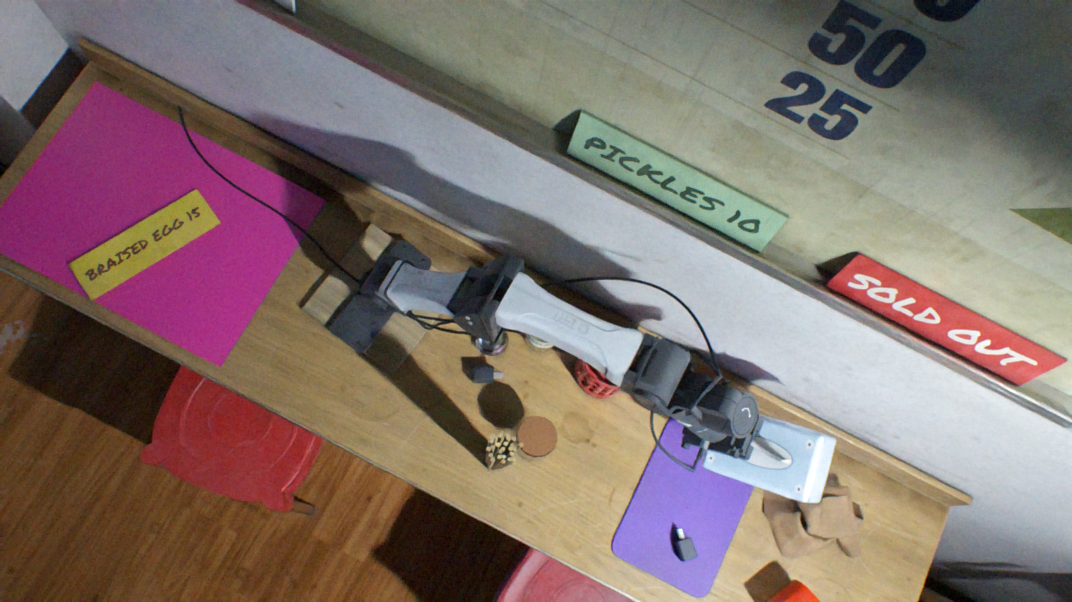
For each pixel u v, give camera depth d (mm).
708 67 759
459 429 1483
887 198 808
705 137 859
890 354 1147
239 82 1369
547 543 1454
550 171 1133
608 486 1488
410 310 1374
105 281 1472
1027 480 1318
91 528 2092
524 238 1397
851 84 693
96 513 2101
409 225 1558
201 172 1542
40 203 1496
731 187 918
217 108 1512
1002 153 683
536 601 1718
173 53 1391
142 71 1514
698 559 1471
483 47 903
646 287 1340
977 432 1243
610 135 929
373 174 1460
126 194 1517
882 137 734
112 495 2115
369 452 1457
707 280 1209
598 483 1488
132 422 2162
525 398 1509
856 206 844
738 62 734
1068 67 580
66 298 1463
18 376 2158
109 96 1557
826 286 980
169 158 1542
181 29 1286
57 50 1589
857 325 1116
